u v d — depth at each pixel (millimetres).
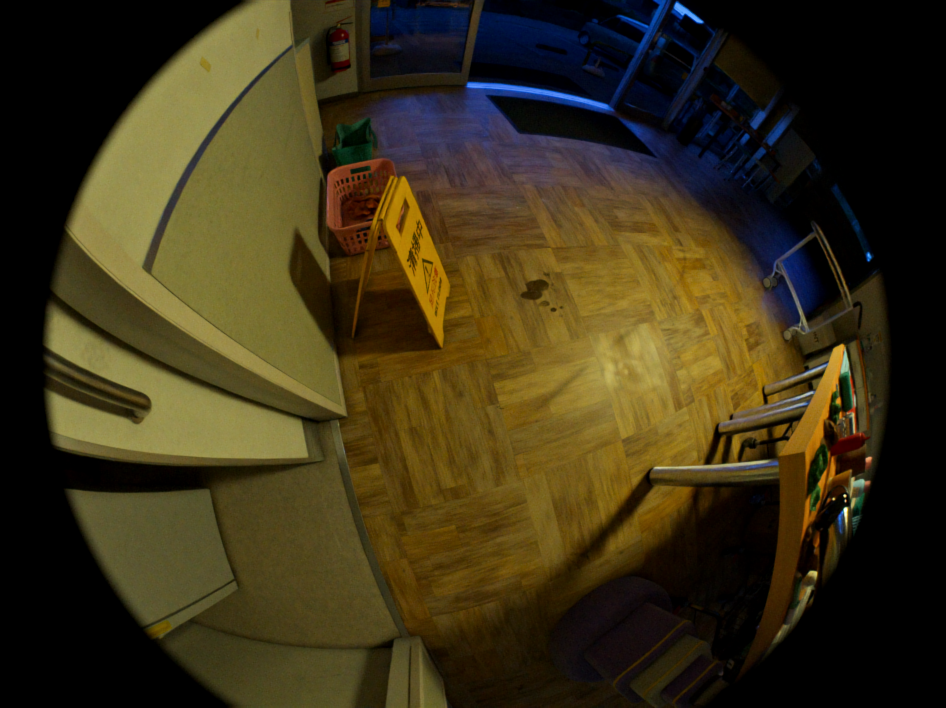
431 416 1022
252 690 236
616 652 533
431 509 927
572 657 631
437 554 879
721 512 1035
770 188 2541
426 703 385
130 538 260
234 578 681
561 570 902
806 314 1894
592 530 963
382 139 1440
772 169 2267
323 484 897
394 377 1044
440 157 1427
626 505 1006
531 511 965
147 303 151
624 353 1203
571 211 1420
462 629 785
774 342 1497
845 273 2376
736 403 1241
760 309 1562
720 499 1057
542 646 777
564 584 883
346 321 1079
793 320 1714
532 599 854
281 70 391
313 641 662
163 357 238
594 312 1240
